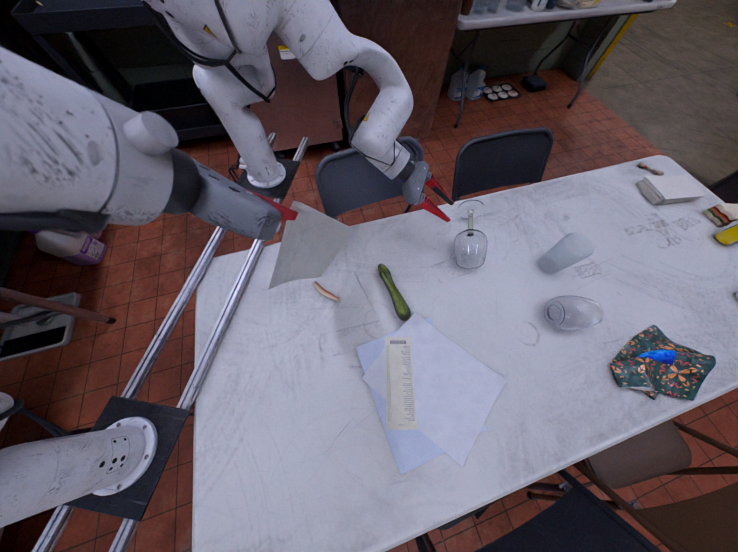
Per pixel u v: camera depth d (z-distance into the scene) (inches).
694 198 32.49
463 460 19.54
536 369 22.88
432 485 18.81
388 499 18.36
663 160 37.04
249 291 25.46
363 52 14.62
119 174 5.03
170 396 46.26
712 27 133.60
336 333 23.79
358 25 50.76
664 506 23.47
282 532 17.37
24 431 43.12
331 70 14.35
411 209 68.78
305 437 19.93
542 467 19.54
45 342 48.90
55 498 13.15
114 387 46.64
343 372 22.23
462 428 20.51
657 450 29.39
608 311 25.72
